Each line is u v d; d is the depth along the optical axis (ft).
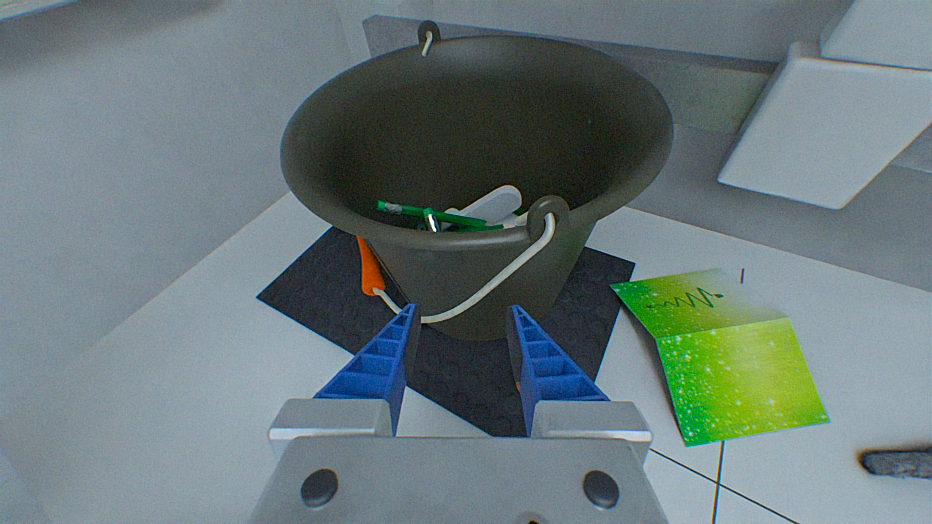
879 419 1.110
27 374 1.902
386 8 2.094
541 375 0.371
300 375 1.340
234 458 1.172
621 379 1.245
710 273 1.465
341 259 1.679
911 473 0.967
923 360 1.213
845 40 1.062
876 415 1.118
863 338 1.276
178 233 2.307
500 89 1.340
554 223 0.627
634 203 2.657
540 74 1.246
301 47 2.587
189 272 1.715
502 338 1.361
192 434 1.231
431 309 1.166
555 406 0.289
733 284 1.385
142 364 1.417
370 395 0.343
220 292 1.623
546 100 1.285
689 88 1.514
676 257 1.565
